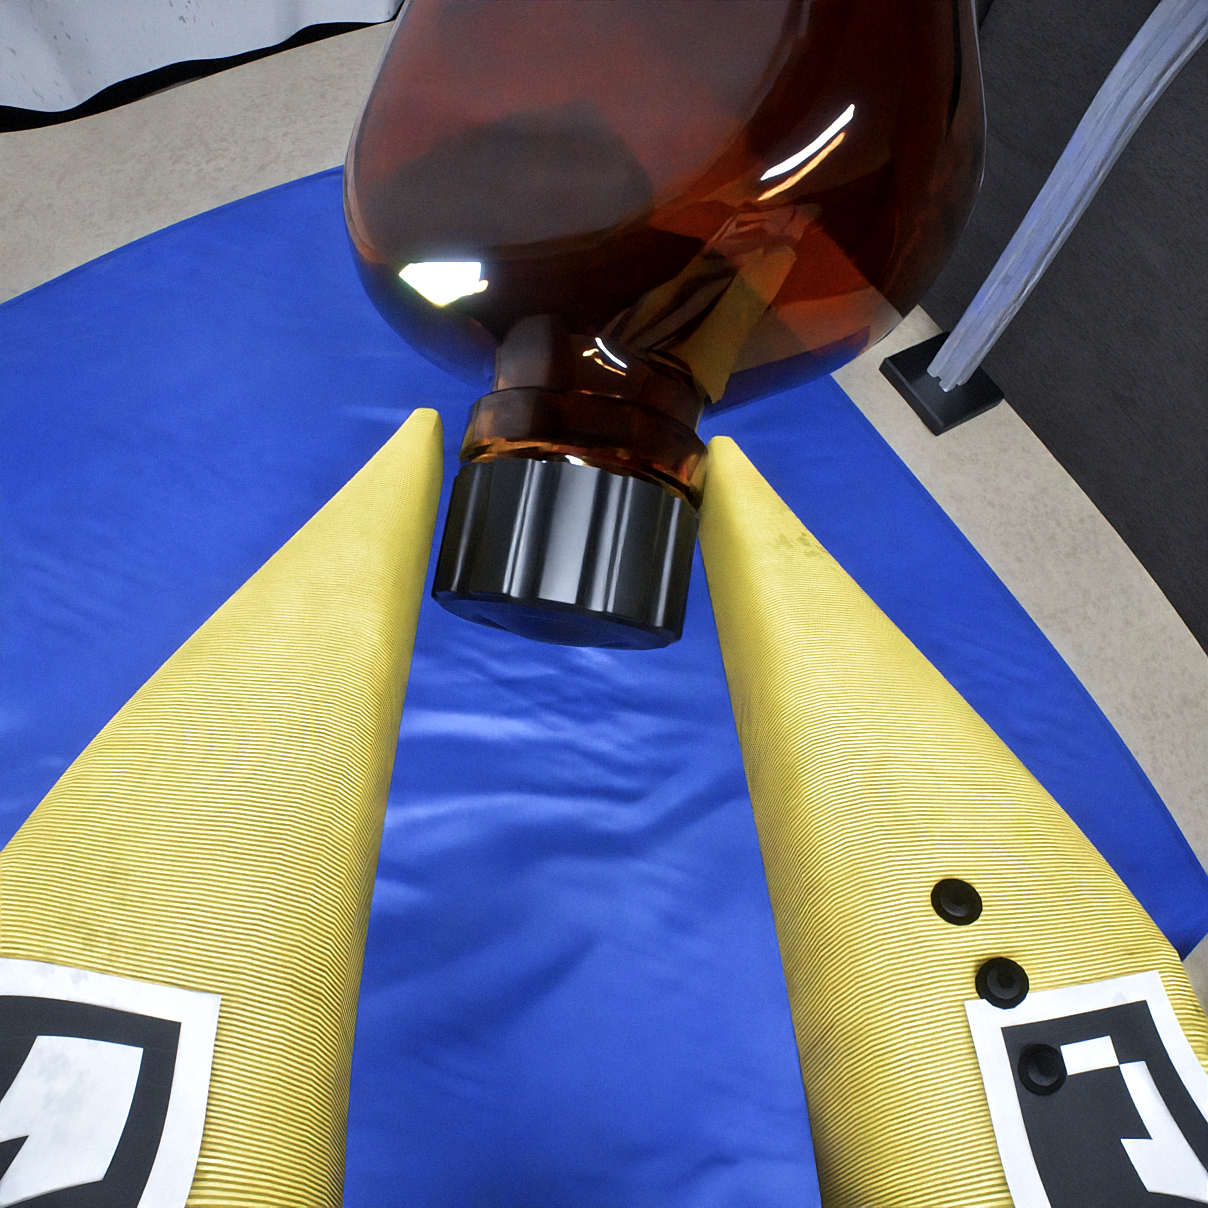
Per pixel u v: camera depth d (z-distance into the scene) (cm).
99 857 5.3
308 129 57.5
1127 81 33.4
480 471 9.8
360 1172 31.0
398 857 37.1
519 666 41.8
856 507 49.0
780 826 7.5
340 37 63.6
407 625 8.4
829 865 6.6
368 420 47.0
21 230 50.4
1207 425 117.7
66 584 40.2
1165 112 100.3
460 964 35.5
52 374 45.5
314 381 47.6
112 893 5.1
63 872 5.2
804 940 6.7
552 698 41.3
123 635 39.6
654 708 41.8
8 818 34.7
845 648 8.2
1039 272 44.3
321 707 6.7
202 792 5.9
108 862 5.3
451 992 35.0
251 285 50.2
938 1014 5.4
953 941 5.8
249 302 49.6
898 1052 5.4
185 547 42.1
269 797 6.0
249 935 5.2
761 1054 35.5
